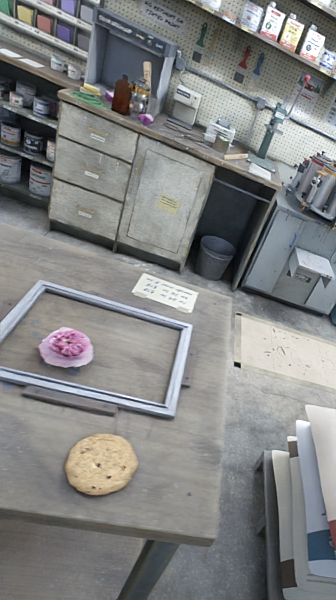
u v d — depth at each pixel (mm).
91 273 1011
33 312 824
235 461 1735
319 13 2454
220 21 2450
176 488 649
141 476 641
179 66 2545
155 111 2378
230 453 1757
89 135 2204
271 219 2619
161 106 2634
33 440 615
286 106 2751
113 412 704
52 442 625
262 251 2735
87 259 1052
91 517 563
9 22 2354
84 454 619
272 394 2185
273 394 2188
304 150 2931
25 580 942
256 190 3065
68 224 2501
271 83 2663
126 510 590
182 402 799
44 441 621
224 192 3060
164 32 2466
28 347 749
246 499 1611
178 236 2588
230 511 1541
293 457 1536
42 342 727
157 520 597
